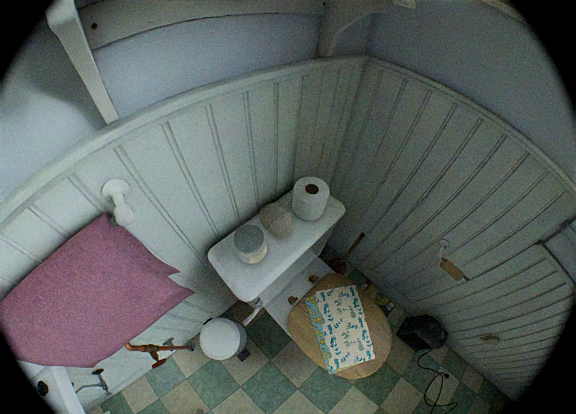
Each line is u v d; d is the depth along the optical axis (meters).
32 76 0.106
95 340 0.294
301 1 0.277
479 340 0.725
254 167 0.519
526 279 0.435
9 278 0.162
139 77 0.215
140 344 0.626
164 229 0.411
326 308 0.765
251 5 0.234
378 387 0.853
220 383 0.868
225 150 0.407
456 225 0.620
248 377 0.901
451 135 0.486
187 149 0.339
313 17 0.334
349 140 0.800
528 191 0.359
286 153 0.580
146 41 0.189
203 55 0.258
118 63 0.182
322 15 0.329
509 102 0.311
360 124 0.716
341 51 0.465
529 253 0.406
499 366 0.638
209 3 0.196
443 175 0.573
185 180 0.378
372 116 0.659
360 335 0.695
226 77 0.312
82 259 0.208
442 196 0.613
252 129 0.424
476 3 0.225
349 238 1.198
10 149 0.122
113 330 0.330
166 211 0.388
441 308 0.875
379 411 0.762
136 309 0.355
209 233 0.547
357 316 0.743
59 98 0.149
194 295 0.714
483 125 0.395
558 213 0.287
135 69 0.204
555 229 0.311
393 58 0.490
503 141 0.369
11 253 0.158
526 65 0.223
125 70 0.195
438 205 0.643
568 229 0.252
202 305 0.833
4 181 0.128
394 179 0.739
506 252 0.484
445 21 0.317
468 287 0.681
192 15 0.195
